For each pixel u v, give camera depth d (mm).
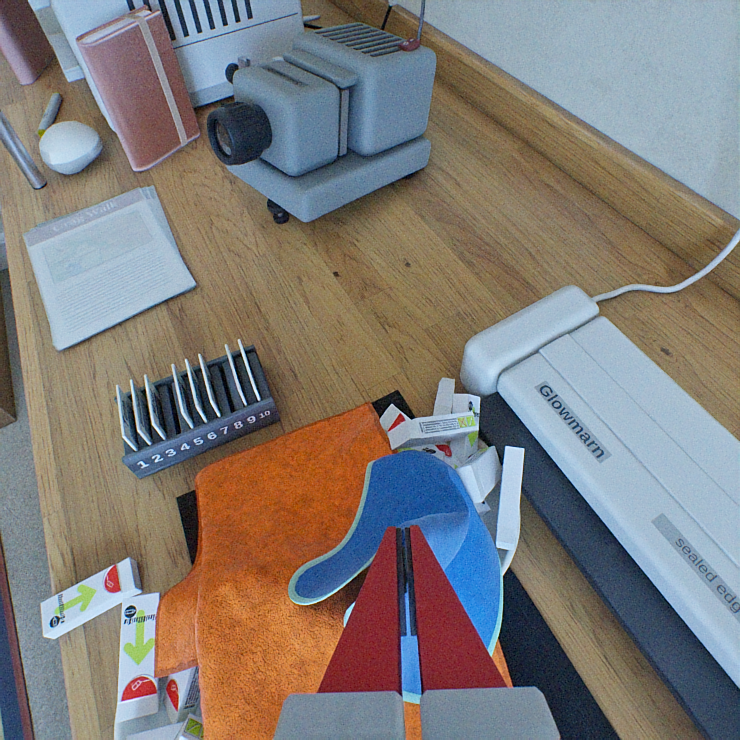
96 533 379
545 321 398
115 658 329
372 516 319
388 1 824
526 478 357
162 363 473
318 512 350
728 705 275
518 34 623
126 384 460
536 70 621
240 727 248
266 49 742
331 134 507
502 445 373
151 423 399
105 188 645
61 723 938
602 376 367
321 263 544
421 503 300
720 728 269
